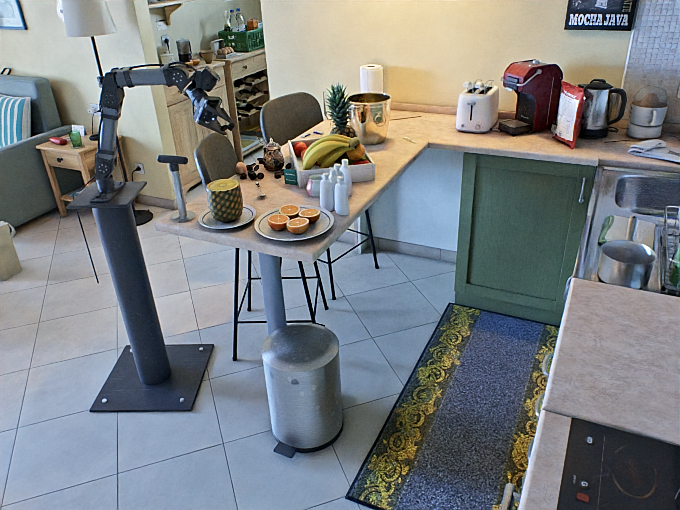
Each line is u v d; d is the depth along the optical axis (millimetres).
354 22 2986
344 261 3465
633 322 1353
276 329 2293
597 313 1391
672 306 1402
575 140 2418
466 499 1968
